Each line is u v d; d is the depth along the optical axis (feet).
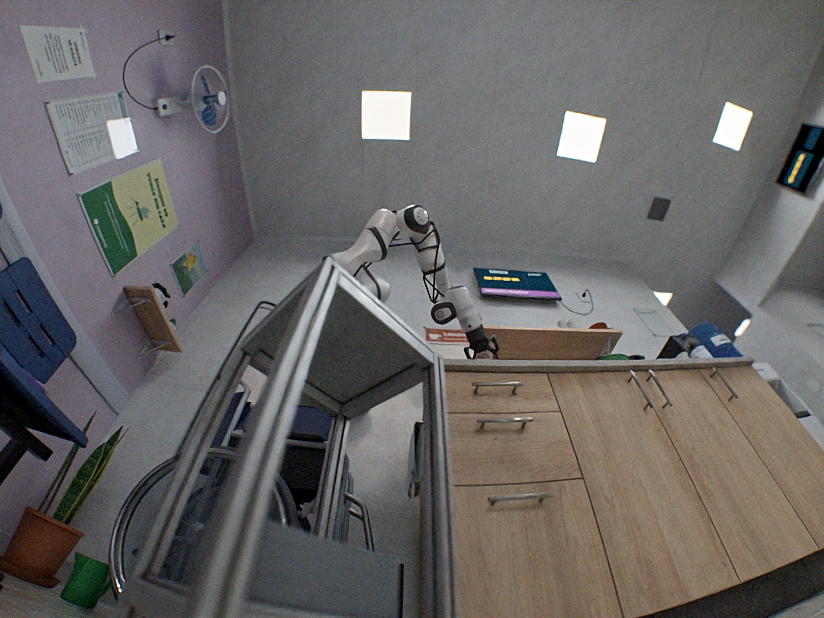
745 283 8.208
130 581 1.049
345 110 7.245
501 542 2.044
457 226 9.129
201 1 4.740
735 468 2.303
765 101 5.844
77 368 3.408
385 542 3.230
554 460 2.604
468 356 4.217
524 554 1.958
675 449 2.591
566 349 5.543
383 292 3.509
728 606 1.492
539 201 8.540
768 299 8.165
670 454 2.542
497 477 2.493
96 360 3.741
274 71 6.589
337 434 2.805
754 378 3.298
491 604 1.682
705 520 1.957
